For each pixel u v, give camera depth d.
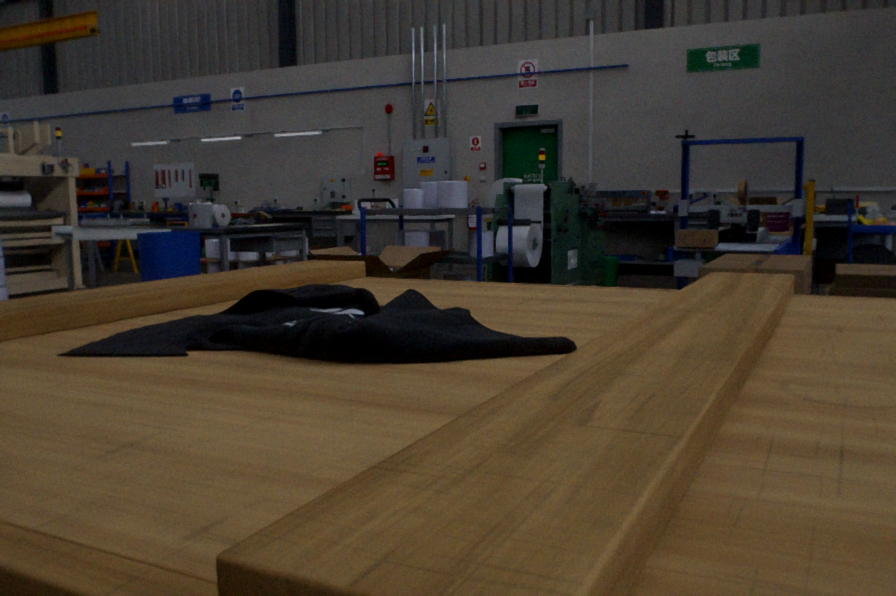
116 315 0.735
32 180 9.409
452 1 11.792
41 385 0.479
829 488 0.296
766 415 0.395
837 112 9.515
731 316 0.573
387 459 0.270
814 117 9.636
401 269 5.217
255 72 13.333
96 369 0.524
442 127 11.905
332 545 0.203
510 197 7.675
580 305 0.801
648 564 0.237
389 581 0.183
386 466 0.263
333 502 0.232
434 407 0.420
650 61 10.430
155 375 0.504
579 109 10.939
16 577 0.238
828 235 7.064
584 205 8.397
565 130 11.065
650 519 0.238
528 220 7.106
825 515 0.271
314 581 0.185
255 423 0.394
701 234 5.080
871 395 0.430
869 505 0.279
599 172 10.924
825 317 0.704
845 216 6.530
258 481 0.312
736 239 5.906
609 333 0.510
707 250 5.100
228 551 0.200
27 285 8.724
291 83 13.031
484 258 5.827
